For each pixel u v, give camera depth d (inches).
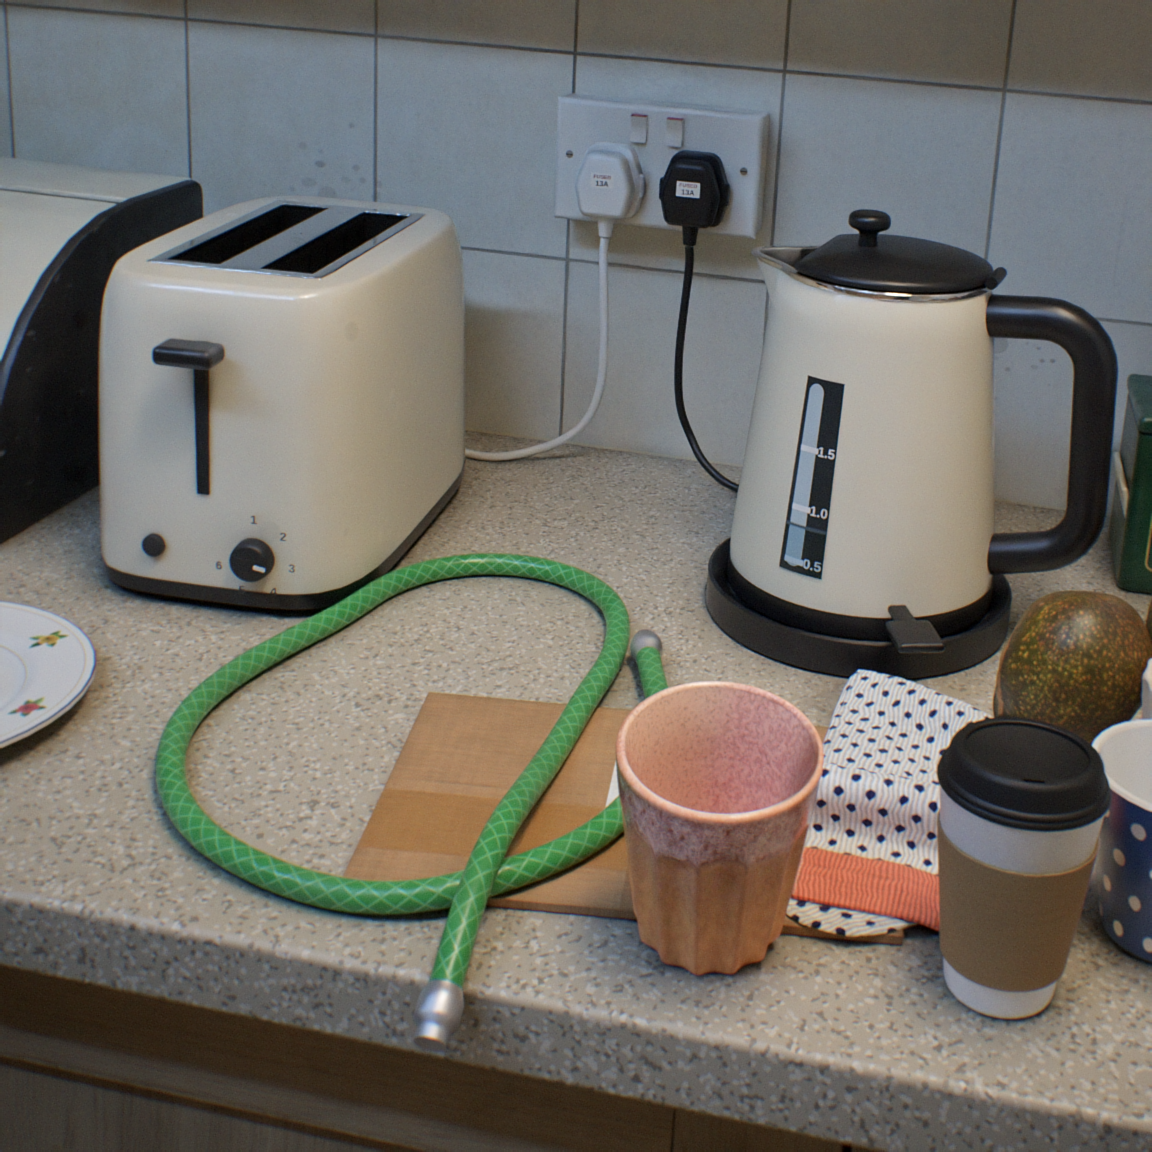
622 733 25.68
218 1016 28.53
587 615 38.22
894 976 26.47
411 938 26.67
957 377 35.56
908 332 34.96
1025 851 24.28
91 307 42.48
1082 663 31.15
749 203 44.90
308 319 35.57
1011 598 38.41
